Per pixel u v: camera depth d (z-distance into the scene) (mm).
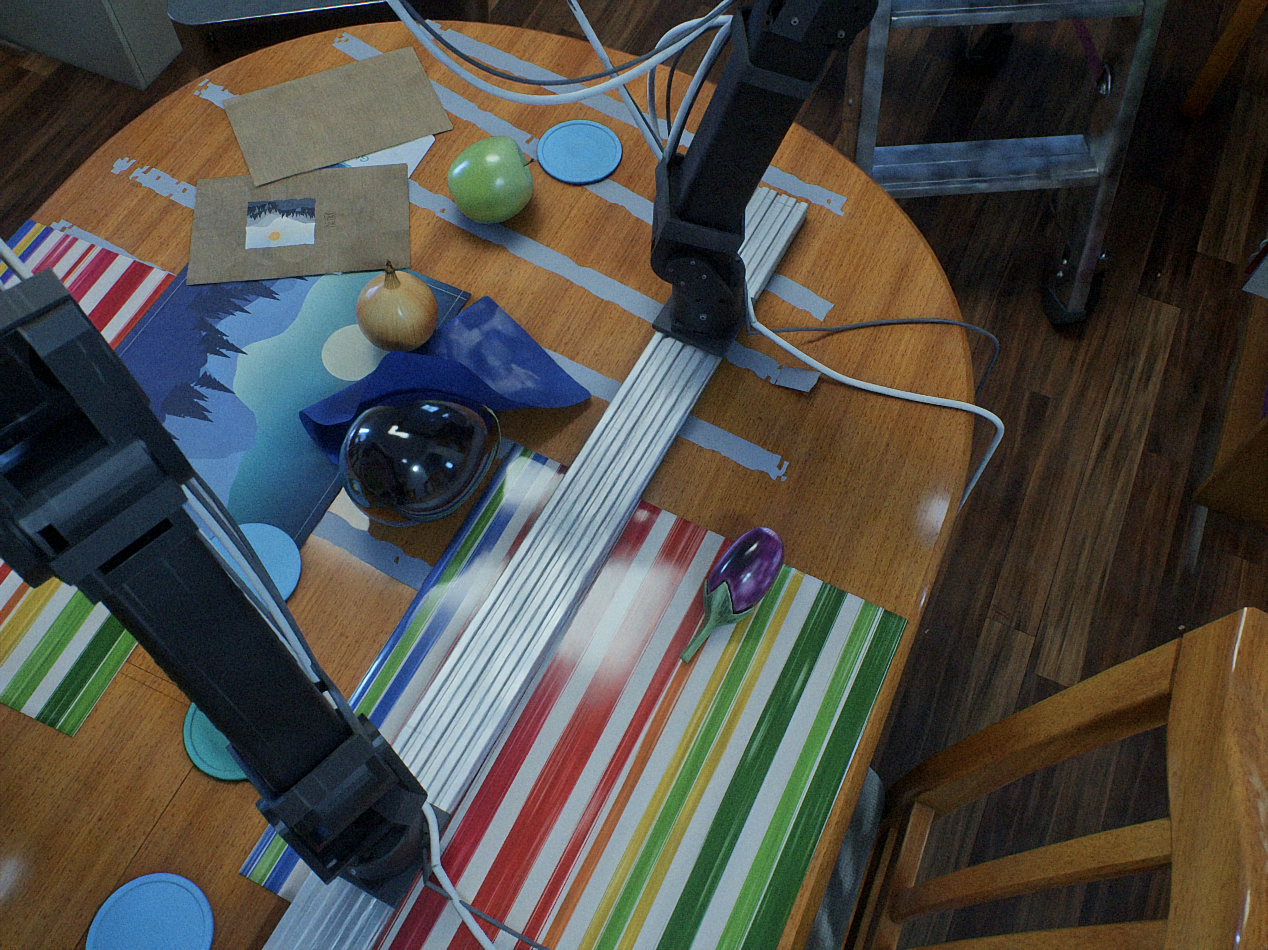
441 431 855
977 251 2043
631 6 2345
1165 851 627
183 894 781
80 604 886
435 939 773
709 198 842
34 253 1055
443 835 806
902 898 976
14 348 458
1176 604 1714
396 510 851
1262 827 566
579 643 879
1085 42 1751
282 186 1098
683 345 996
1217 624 667
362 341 1012
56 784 819
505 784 825
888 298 1050
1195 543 1765
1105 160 1726
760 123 775
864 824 1094
